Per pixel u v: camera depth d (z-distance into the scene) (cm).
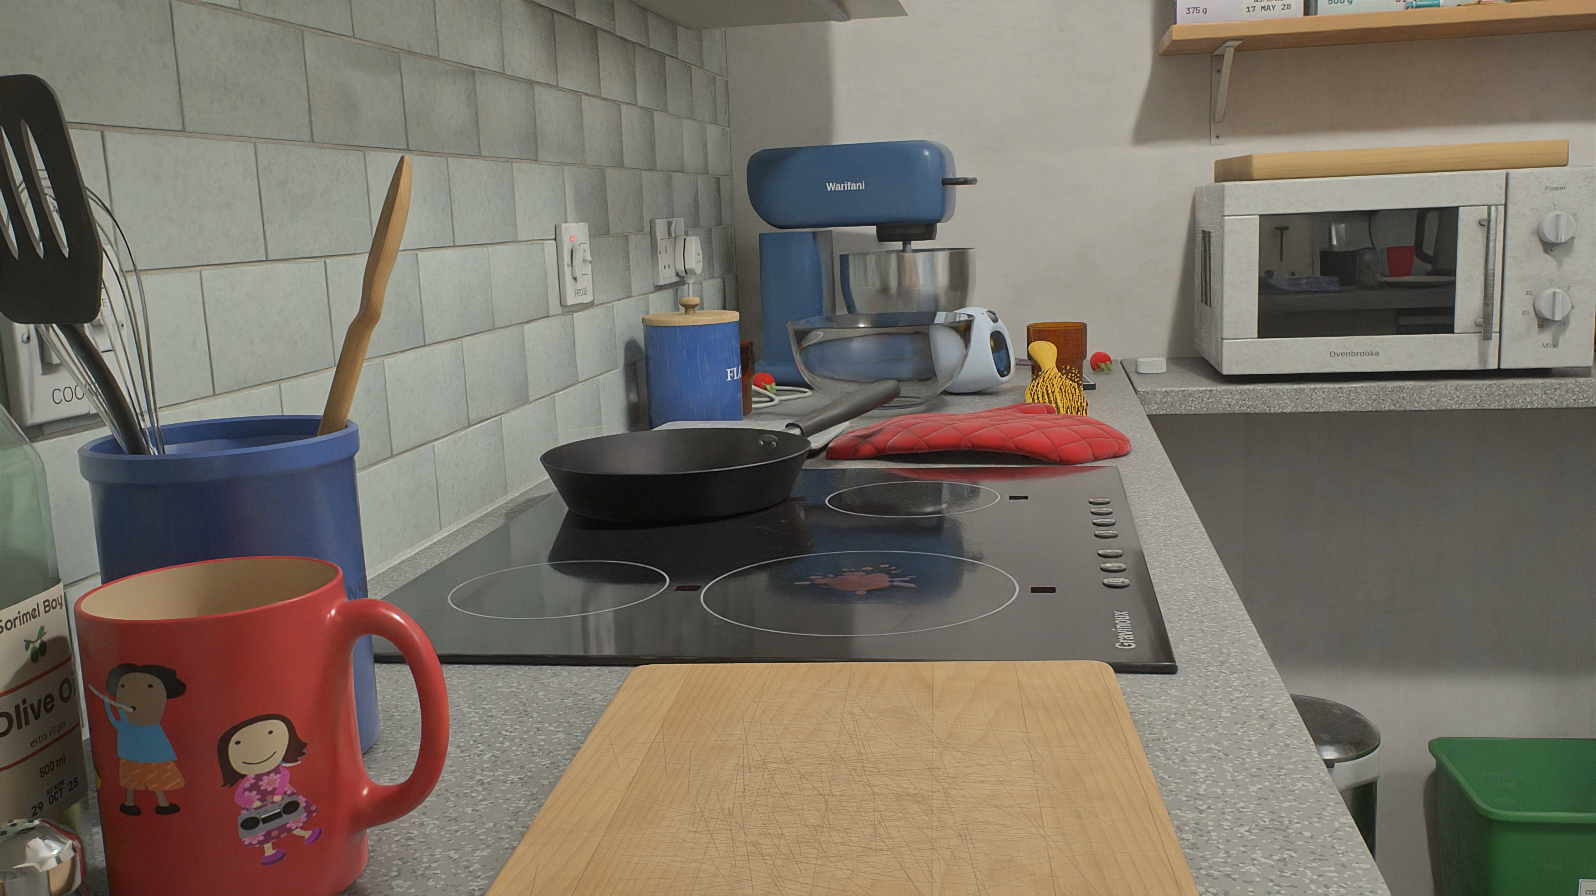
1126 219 224.3
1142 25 219.0
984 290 229.9
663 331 165.3
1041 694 67.9
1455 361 185.0
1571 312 181.7
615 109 168.8
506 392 133.1
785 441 131.4
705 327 164.9
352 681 55.9
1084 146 223.5
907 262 198.2
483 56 128.7
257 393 90.9
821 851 52.3
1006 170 226.1
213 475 62.4
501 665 83.0
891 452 144.1
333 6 101.4
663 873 51.1
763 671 73.0
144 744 50.9
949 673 71.5
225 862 51.7
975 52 223.8
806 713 66.6
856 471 136.1
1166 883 48.8
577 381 153.6
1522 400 183.3
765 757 61.5
